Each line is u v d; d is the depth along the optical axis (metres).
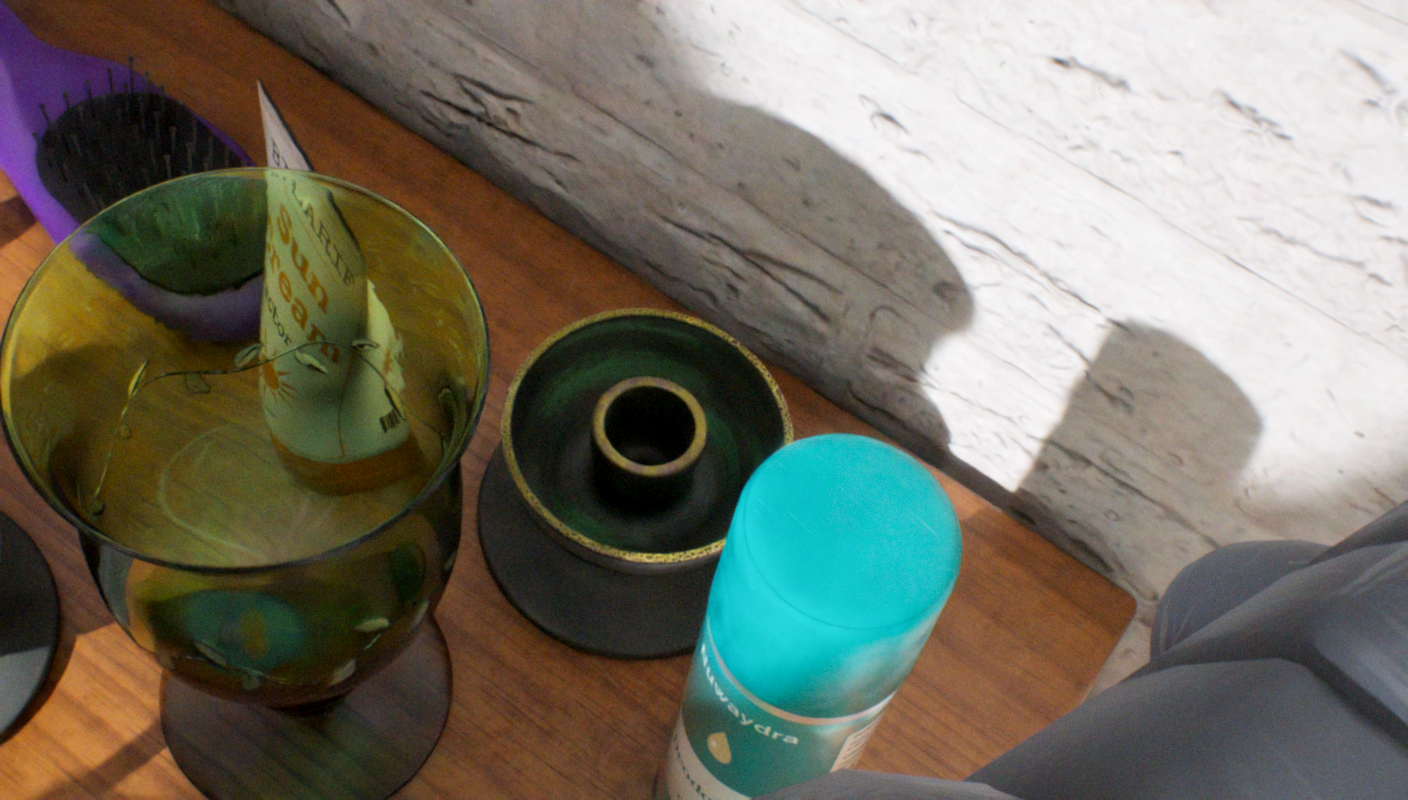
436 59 0.585
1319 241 0.415
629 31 0.515
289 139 0.413
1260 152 0.407
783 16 0.474
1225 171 0.418
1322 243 0.415
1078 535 0.553
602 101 0.546
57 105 0.562
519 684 0.494
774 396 0.494
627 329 0.505
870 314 0.541
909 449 0.576
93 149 0.550
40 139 0.552
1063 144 0.443
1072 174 0.451
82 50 0.599
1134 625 0.568
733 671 0.368
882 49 0.457
